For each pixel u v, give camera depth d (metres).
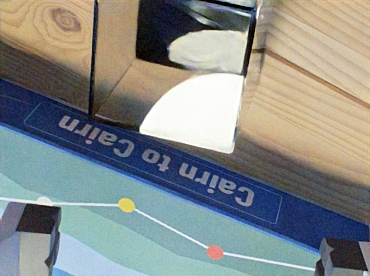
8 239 0.198
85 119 0.464
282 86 0.437
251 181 0.462
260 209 0.442
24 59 0.471
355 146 0.445
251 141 0.460
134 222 0.449
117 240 0.459
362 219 0.468
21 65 0.474
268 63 0.432
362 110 0.432
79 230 0.463
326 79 0.428
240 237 0.435
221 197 0.440
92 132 0.455
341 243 0.215
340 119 0.438
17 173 0.452
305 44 0.421
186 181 0.443
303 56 0.424
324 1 0.406
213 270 0.452
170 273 0.462
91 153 0.438
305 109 0.440
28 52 0.468
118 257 0.466
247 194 0.450
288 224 0.439
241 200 0.443
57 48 0.461
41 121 0.449
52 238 0.206
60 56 0.463
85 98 0.474
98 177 0.439
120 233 0.456
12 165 0.450
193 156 0.466
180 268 0.458
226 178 0.457
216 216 0.432
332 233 0.444
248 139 0.460
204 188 0.442
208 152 0.472
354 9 0.404
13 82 0.478
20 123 0.442
